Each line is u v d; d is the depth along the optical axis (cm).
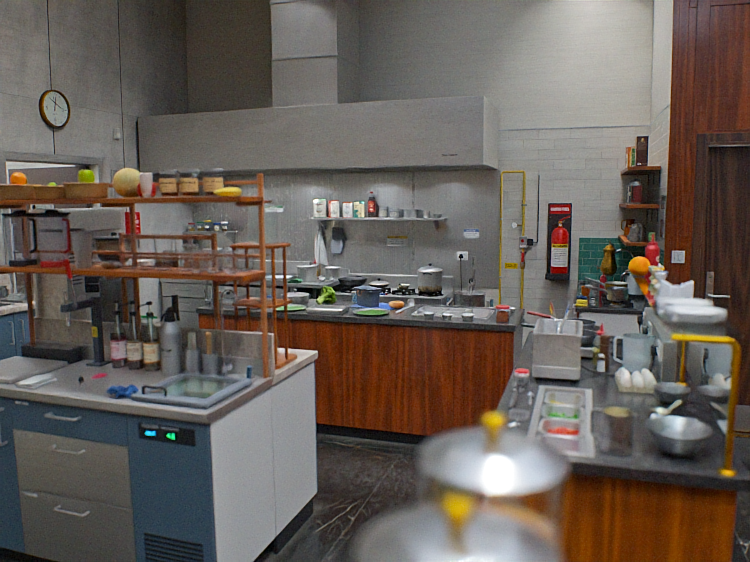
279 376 301.9
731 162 437.5
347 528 332.3
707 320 194.0
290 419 317.2
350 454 430.6
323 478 393.3
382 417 448.8
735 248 443.2
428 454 78.1
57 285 331.9
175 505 255.9
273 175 726.5
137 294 310.7
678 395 244.7
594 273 627.9
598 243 623.3
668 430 208.9
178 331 297.9
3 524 290.2
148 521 261.5
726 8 420.2
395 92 671.7
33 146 539.8
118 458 262.5
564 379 286.5
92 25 599.1
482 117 548.2
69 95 576.0
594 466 194.5
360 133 584.9
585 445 208.6
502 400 257.6
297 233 725.5
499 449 75.6
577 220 628.1
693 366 452.0
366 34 674.1
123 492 263.9
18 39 519.5
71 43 575.2
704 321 191.5
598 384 278.1
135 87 661.8
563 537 203.2
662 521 192.7
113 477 264.7
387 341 440.8
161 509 258.5
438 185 667.3
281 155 612.7
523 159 637.6
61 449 272.3
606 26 598.7
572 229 630.6
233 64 727.9
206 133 636.0
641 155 504.6
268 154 616.9
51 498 277.9
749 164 434.0
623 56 597.2
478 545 54.4
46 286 334.4
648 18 586.2
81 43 586.9
